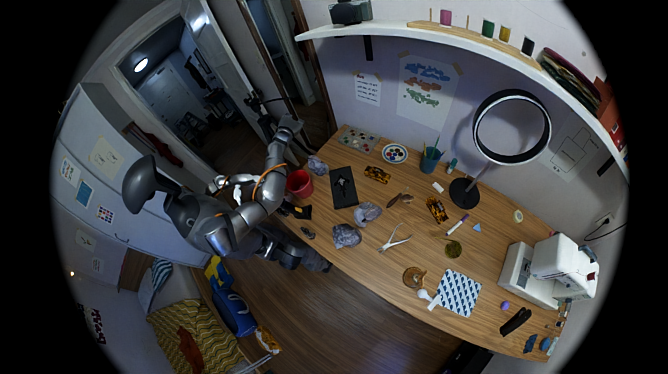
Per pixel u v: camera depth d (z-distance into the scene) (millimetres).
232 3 450
